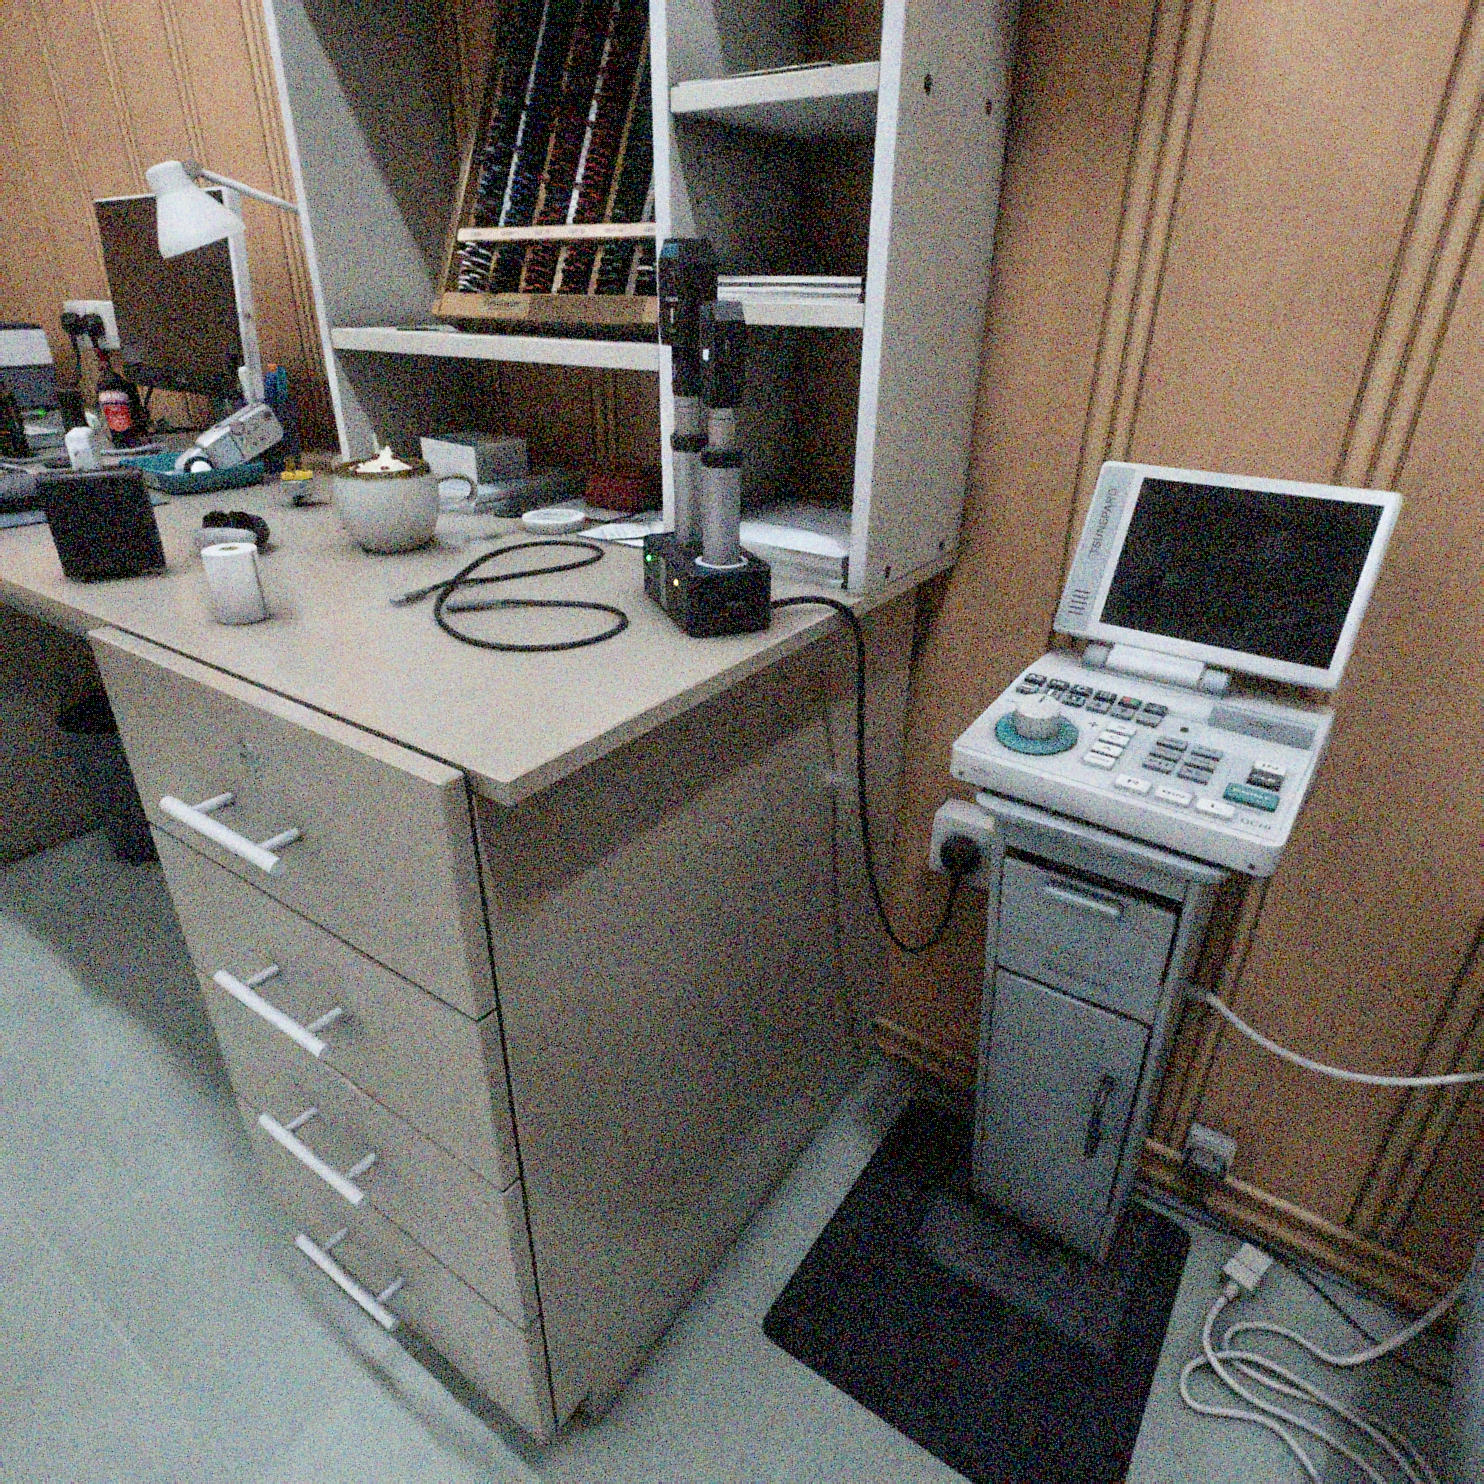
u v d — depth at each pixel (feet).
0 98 5.922
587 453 4.168
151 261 4.799
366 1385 3.070
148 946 5.079
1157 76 2.512
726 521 2.365
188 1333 3.216
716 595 2.378
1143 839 2.248
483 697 2.057
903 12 2.136
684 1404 3.027
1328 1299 3.354
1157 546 2.646
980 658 3.430
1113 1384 3.061
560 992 2.189
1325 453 2.602
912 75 2.227
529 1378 2.561
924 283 2.554
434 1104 2.260
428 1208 2.534
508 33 3.406
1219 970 3.347
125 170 5.422
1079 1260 3.406
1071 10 2.568
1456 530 2.497
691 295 2.320
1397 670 2.691
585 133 3.196
